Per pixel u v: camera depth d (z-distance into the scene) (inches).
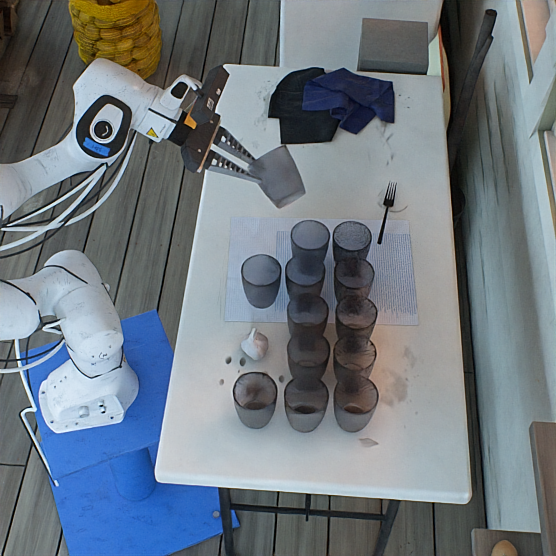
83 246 113.44
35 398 75.23
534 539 50.83
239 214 78.68
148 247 113.46
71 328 62.38
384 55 91.68
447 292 73.54
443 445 64.78
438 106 88.00
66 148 61.04
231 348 69.83
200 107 55.89
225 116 86.69
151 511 90.86
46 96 131.38
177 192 119.54
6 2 130.93
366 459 64.01
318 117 86.12
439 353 69.77
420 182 81.42
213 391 67.38
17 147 124.57
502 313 90.92
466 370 102.50
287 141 84.41
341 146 84.26
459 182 122.10
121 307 107.51
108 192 62.09
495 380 91.89
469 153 116.69
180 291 109.13
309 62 118.07
